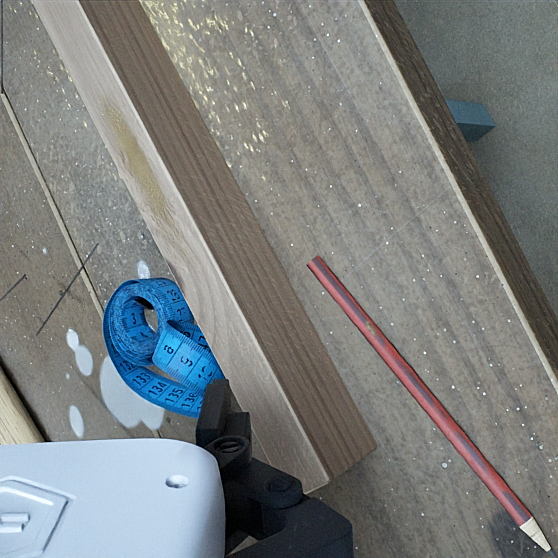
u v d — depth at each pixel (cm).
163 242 33.8
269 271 35.3
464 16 95.3
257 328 32.6
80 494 19.4
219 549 19.5
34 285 44.7
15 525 18.3
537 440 31.6
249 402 32.7
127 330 39.4
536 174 93.8
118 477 20.1
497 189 96.3
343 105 33.6
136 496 19.3
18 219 44.5
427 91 33.9
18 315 45.7
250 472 23.8
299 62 34.4
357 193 33.9
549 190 93.3
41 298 44.5
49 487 19.8
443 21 96.6
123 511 18.7
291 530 21.3
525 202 94.9
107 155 40.6
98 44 34.0
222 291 32.6
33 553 17.3
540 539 31.5
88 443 21.8
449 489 33.8
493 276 31.5
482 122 92.3
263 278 34.7
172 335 35.6
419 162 32.3
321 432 32.5
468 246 31.8
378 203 33.5
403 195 32.9
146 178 33.6
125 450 21.3
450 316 32.6
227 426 26.7
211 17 36.3
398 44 33.6
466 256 31.9
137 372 40.6
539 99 92.4
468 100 96.5
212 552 18.8
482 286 31.8
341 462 32.5
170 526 18.2
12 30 42.6
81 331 43.3
